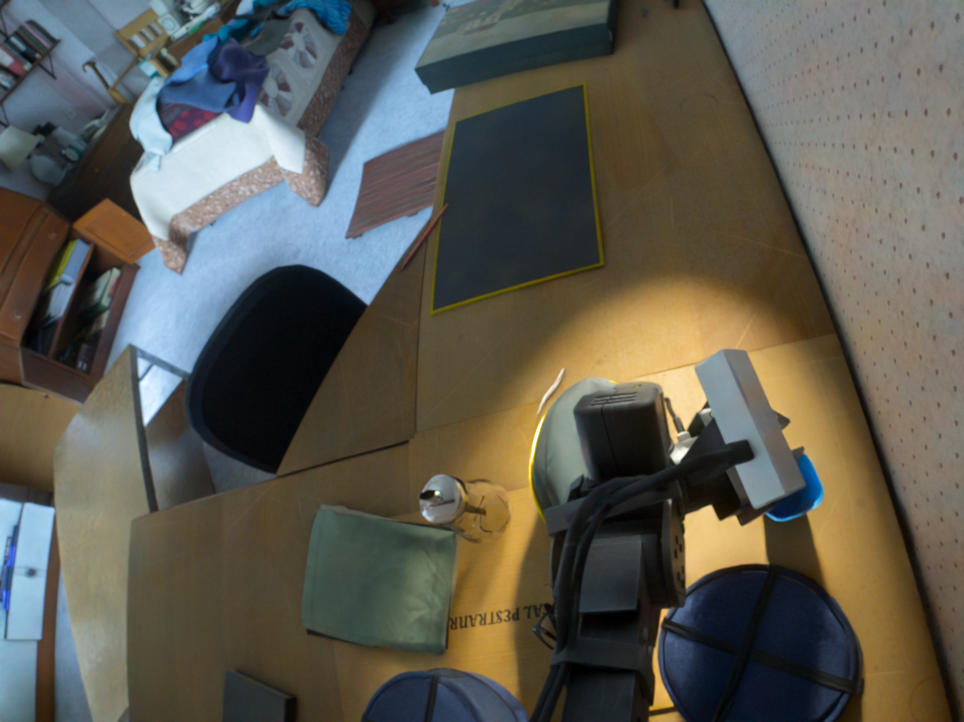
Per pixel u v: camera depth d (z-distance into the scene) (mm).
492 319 667
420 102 1951
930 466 465
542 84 862
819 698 403
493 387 630
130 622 484
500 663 508
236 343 536
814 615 430
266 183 1684
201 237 1748
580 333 656
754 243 703
